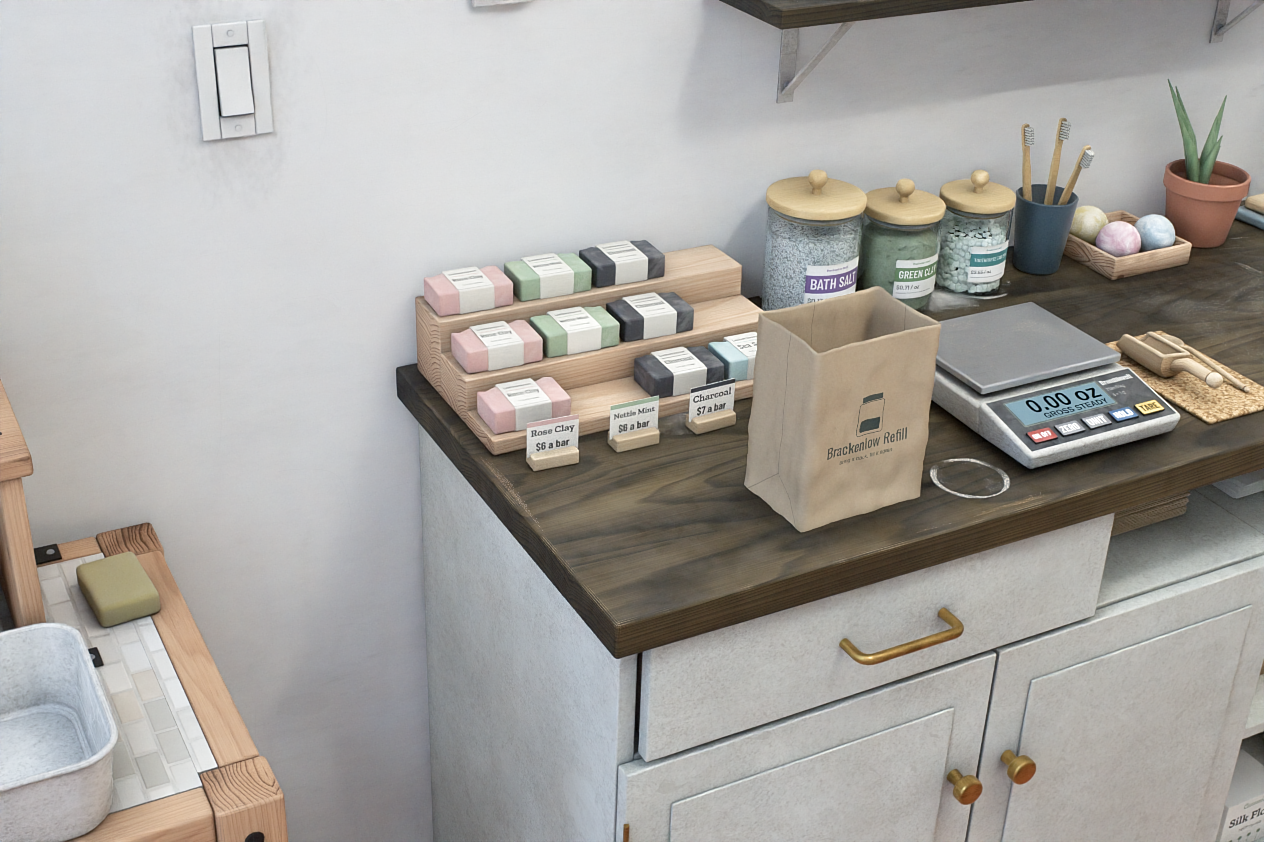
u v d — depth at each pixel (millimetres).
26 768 1410
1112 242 2131
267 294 1737
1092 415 1723
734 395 1794
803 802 1669
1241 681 1971
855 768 1685
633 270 1844
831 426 1529
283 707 1987
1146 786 1967
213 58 1594
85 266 1630
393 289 1806
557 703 1653
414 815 2168
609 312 1817
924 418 1587
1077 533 1695
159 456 1761
